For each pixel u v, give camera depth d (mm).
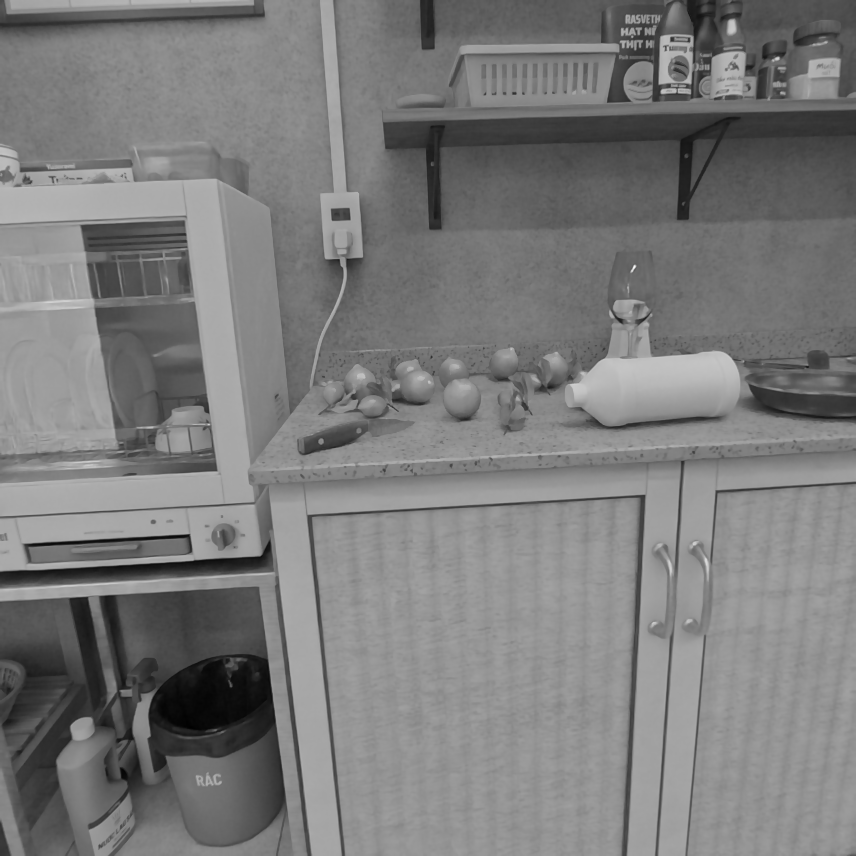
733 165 1222
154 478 911
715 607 809
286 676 980
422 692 816
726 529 785
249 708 1264
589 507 767
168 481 909
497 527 764
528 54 979
